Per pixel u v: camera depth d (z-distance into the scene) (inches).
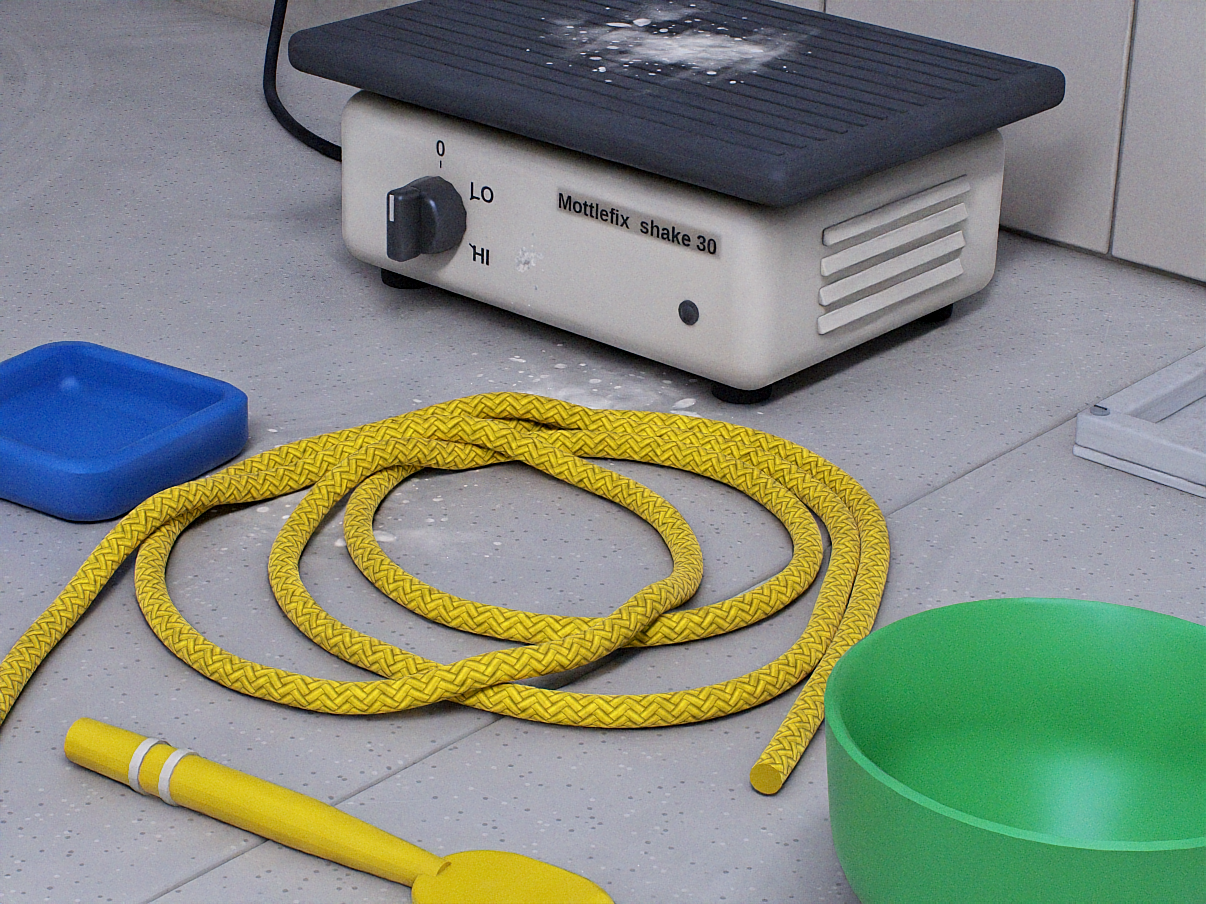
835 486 35.77
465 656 31.75
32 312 41.37
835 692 25.56
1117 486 36.69
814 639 31.55
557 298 39.88
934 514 35.70
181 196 46.53
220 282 42.78
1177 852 23.27
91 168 47.78
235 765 29.34
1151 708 27.42
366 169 41.73
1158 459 36.69
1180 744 27.32
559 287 39.79
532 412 37.00
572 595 33.26
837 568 33.32
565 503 35.68
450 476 36.35
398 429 36.09
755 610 32.43
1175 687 27.22
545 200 39.47
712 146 36.83
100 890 27.05
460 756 29.66
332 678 31.17
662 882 27.49
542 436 36.72
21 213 45.50
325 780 29.11
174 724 30.10
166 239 44.53
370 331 41.06
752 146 36.73
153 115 50.73
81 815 28.31
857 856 24.92
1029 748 27.80
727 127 37.51
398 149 41.15
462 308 42.05
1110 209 44.52
